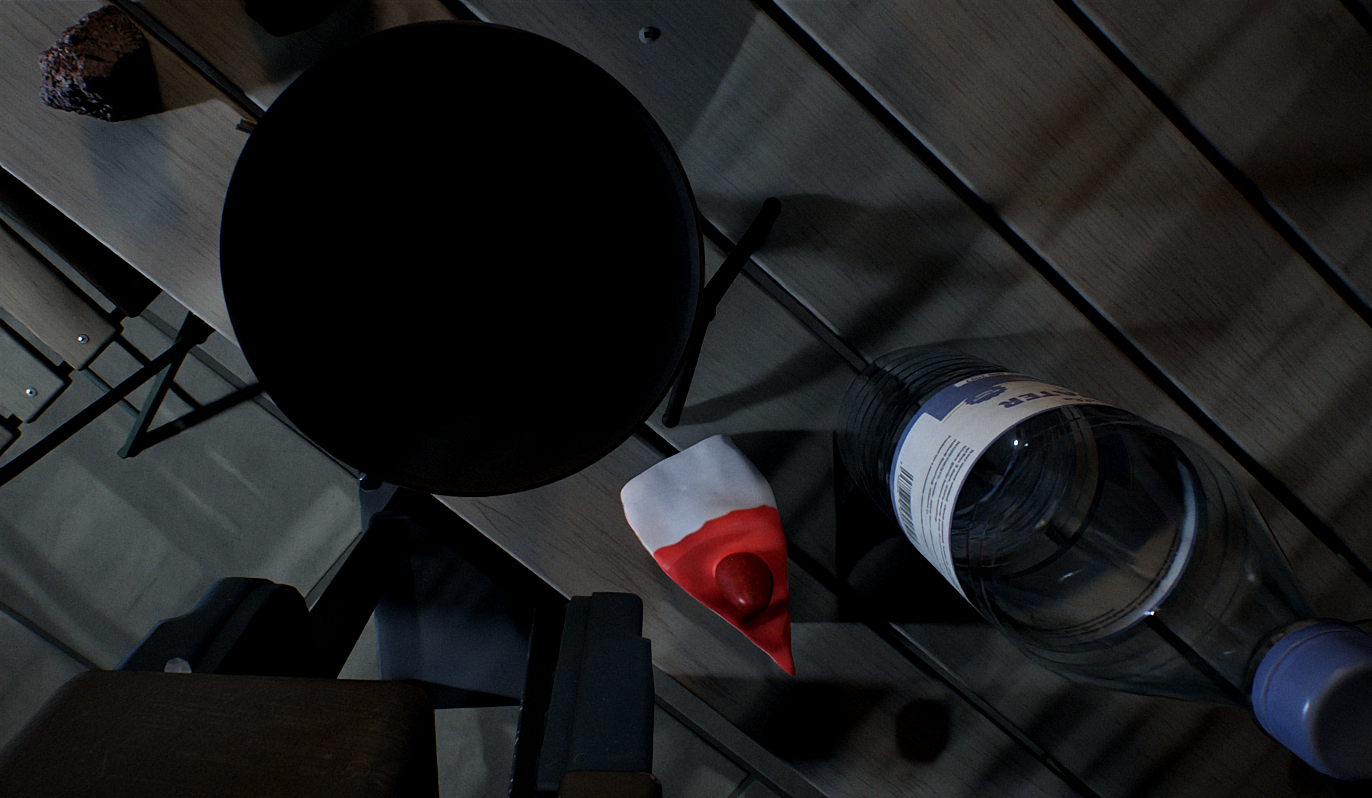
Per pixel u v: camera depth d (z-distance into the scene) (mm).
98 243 746
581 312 268
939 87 494
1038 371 527
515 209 262
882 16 485
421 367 267
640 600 156
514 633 826
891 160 499
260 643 145
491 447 270
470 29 244
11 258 743
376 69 247
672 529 477
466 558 810
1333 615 571
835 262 507
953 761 568
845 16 484
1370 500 559
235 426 1227
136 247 476
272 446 1236
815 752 560
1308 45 506
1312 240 526
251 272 253
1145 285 523
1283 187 519
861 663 551
